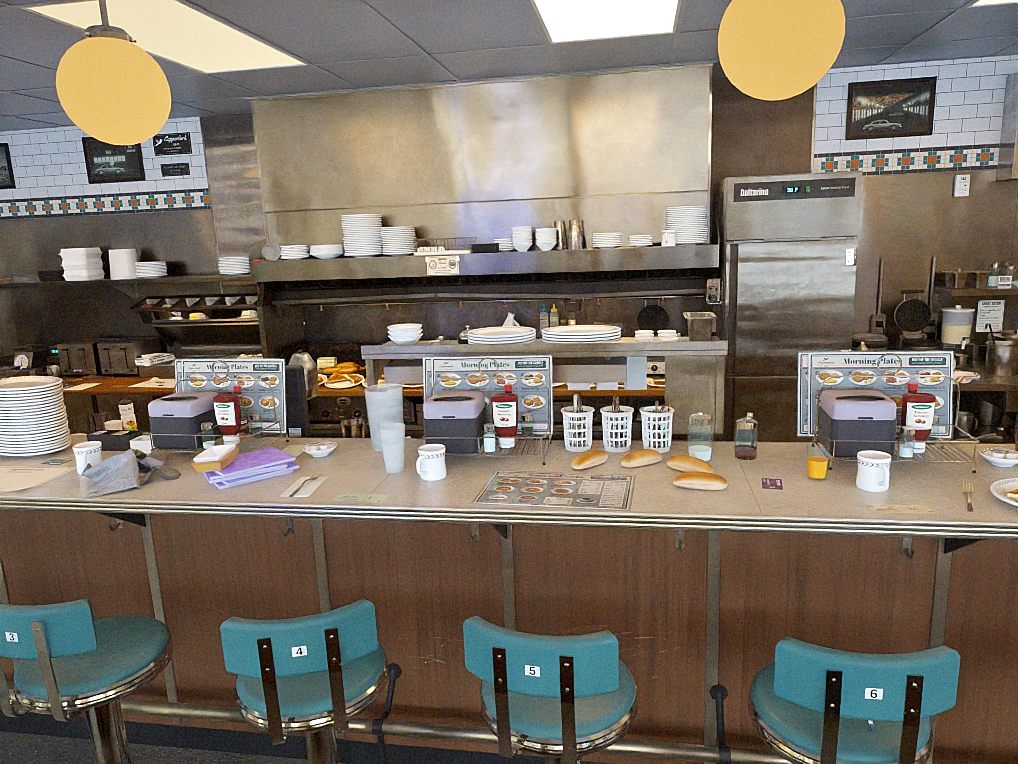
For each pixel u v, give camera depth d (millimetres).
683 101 4249
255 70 3890
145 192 5419
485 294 4686
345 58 3729
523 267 4370
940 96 4405
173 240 5464
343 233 4773
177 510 2099
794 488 1992
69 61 2018
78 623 1682
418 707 2416
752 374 4189
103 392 4847
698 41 3685
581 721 1554
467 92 4445
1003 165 4360
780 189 3949
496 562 2253
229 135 5215
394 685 2366
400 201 4660
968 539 1854
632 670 2253
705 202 4349
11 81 3928
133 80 2052
